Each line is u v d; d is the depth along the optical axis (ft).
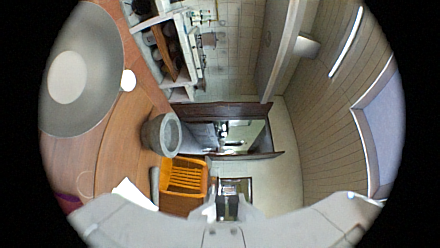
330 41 2.580
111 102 0.496
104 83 0.506
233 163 6.341
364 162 1.375
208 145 14.828
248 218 0.174
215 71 6.940
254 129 15.141
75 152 0.277
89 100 0.404
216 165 6.316
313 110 4.966
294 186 5.197
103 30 0.293
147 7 2.457
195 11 2.829
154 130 1.066
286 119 7.606
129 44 2.692
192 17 3.286
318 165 4.182
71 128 0.215
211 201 0.255
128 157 0.908
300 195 4.804
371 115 1.732
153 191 1.145
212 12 3.606
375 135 1.426
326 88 3.737
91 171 0.395
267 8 3.039
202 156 5.157
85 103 0.371
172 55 4.649
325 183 3.295
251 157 5.517
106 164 0.586
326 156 3.695
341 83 2.698
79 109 0.317
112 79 0.534
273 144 6.724
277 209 4.620
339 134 2.995
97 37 0.295
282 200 4.872
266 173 5.874
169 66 4.511
